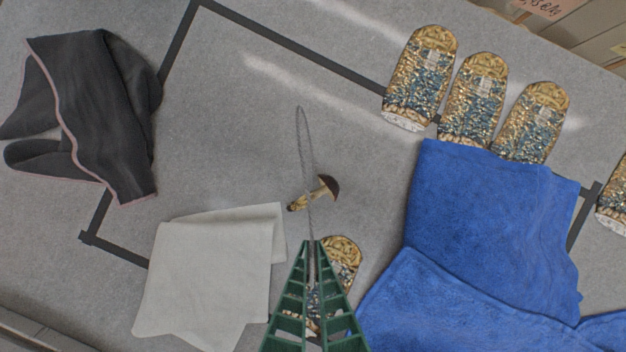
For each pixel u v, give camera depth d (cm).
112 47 22.0
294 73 23.1
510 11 65.4
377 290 22.6
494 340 19.8
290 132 23.2
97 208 23.1
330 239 23.2
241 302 22.4
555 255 22.0
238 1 22.9
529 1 50.0
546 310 20.6
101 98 21.3
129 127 21.1
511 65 23.3
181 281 21.0
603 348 23.5
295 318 8.9
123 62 21.8
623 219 23.3
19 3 22.7
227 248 21.5
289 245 23.4
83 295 23.3
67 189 23.1
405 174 23.4
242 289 22.5
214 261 21.7
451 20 23.2
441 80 23.0
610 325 23.4
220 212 23.2
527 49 23.3
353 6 23.0
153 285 20.4
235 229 21.0
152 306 20.3
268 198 23.3
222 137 23.1
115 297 23.3
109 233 23.2
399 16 23.1
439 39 22.9
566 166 23.5
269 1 22.9
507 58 23.3
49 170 21.3
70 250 23.2
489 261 19.0
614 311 23.7
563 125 23.5
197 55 23.0
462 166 21.9
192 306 21.5
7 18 22.7
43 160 20.9
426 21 23.1
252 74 23.1
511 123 23.1
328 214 23.4
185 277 21.2
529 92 23.1
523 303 19.5
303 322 8.8
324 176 20.4
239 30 23.0
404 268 21.6
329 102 23.2
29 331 22.1
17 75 22.8
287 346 8.1
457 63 23.2
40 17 22.7
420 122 23.1
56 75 22.0
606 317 23.4
